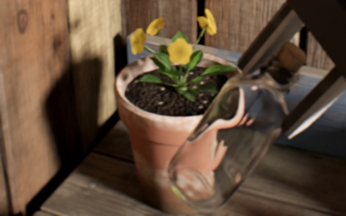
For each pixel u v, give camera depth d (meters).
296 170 0.821
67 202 0.776
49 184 0.827
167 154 0.720
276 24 0.395
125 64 0.964
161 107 0.728
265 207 0.767
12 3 0.717
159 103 0.734
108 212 0.762
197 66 0.801
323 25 0.362
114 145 0.867
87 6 0.851
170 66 0.749
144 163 0.743
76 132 0.880
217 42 0.898
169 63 0.750
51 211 0.765
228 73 0.780
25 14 0.740
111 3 0.902
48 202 0.776
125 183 0.805
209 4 0.885
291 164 0.831
